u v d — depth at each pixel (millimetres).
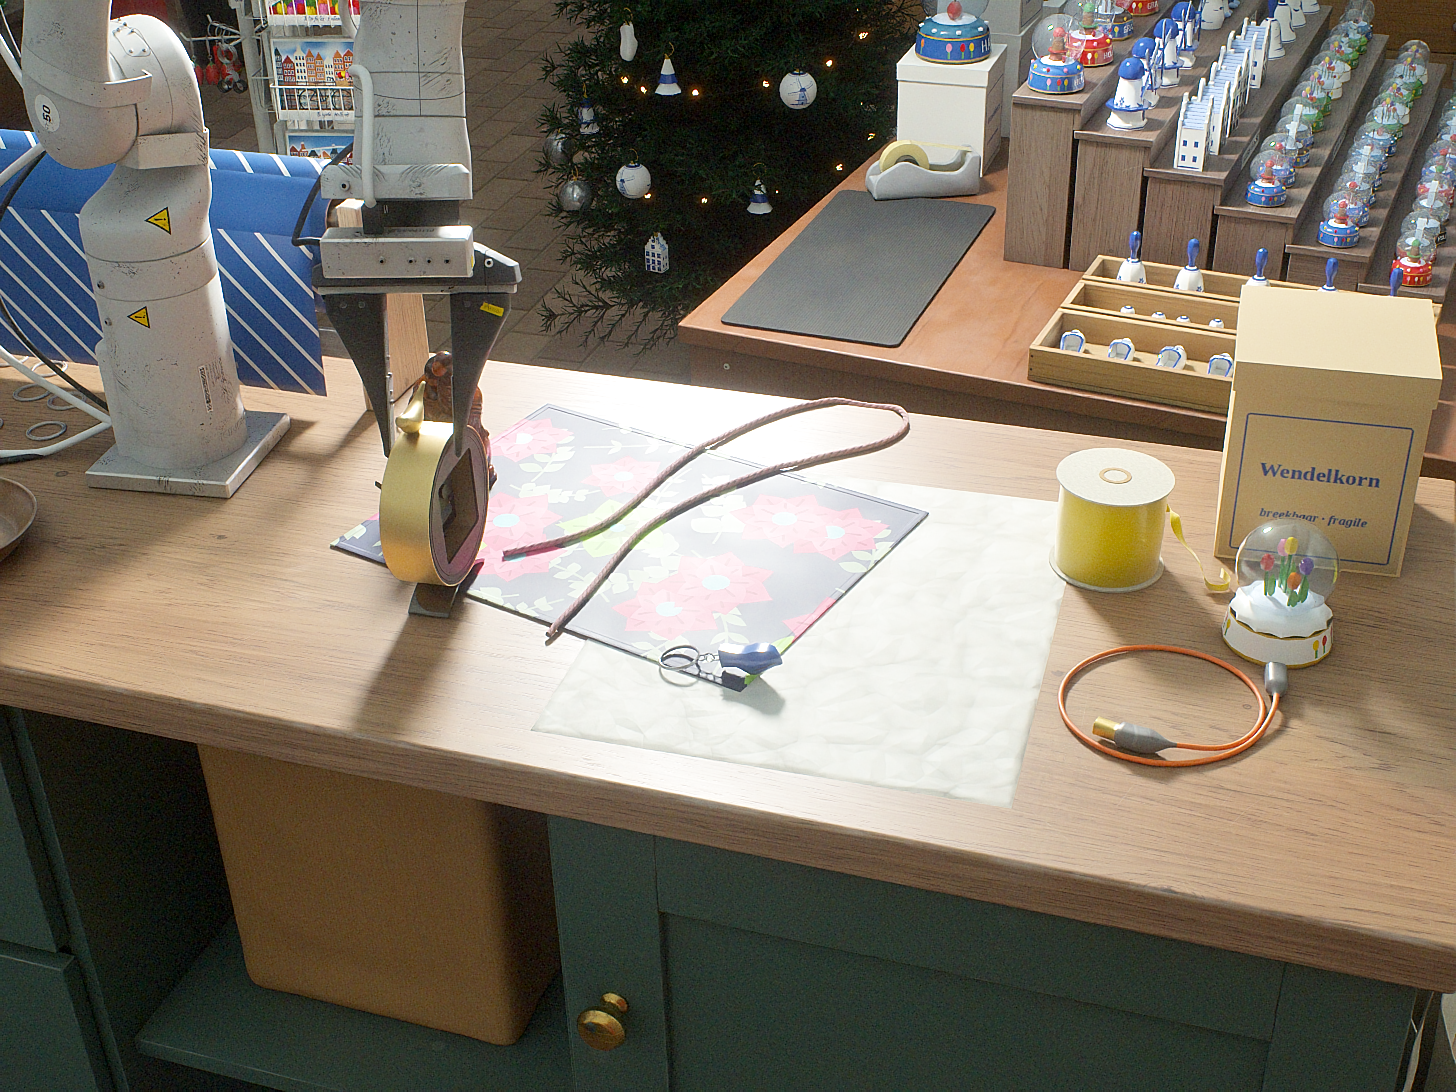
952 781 1076
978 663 1178
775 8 2898
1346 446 1214
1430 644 1183
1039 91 2197
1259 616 1163
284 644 1220
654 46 2994
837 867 1058
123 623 1247
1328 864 1006
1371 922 966
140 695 1177
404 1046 1457
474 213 4386
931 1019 1129
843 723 1127
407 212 1144
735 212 3168
